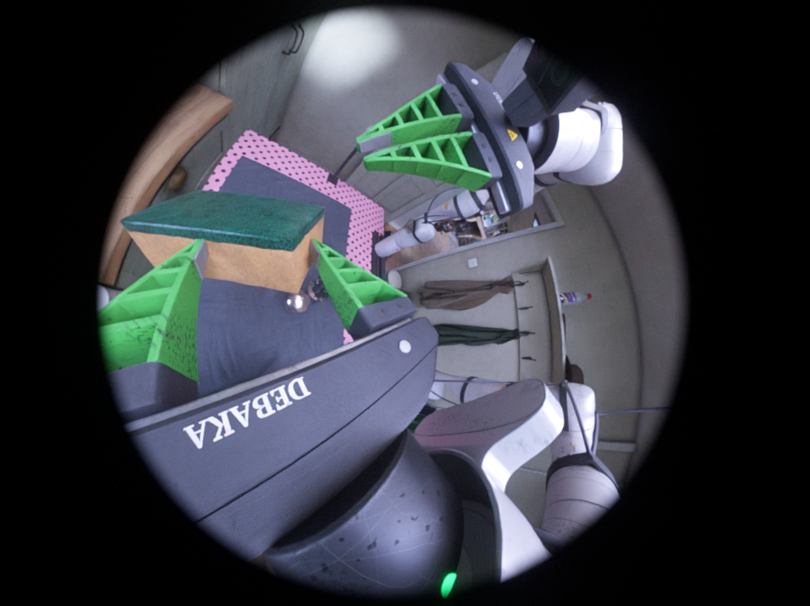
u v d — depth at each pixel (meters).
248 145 0.290
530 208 2.532
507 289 0.925
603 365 0.470
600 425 0.386
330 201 0.593
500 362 0.970
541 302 0.809
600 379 0.466
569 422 0.127
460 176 0.081
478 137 0.065
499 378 0.950
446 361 1.283
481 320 1.127
